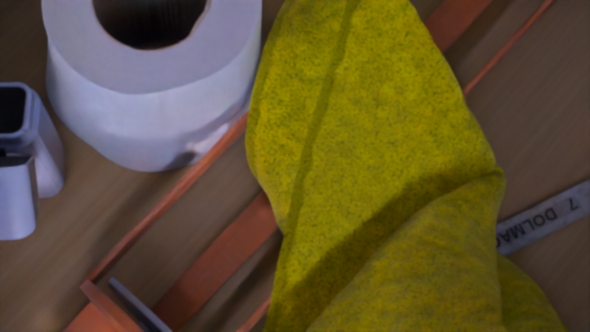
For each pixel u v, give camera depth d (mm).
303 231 482
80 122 522
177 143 513
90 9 474
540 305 460
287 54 504
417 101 496
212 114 500
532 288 478
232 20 474
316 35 505
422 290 426
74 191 534
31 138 460
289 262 482
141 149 513
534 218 532
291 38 506
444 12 544
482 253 457
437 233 456
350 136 493
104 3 498
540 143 547
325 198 486
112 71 466
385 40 501
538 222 532
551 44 562
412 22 502
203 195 535
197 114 493
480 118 550
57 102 533
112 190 534
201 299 516
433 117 495
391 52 500
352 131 494
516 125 550
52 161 501
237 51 470
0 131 532
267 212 524
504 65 558
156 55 469
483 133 501
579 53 561
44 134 480
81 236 528
